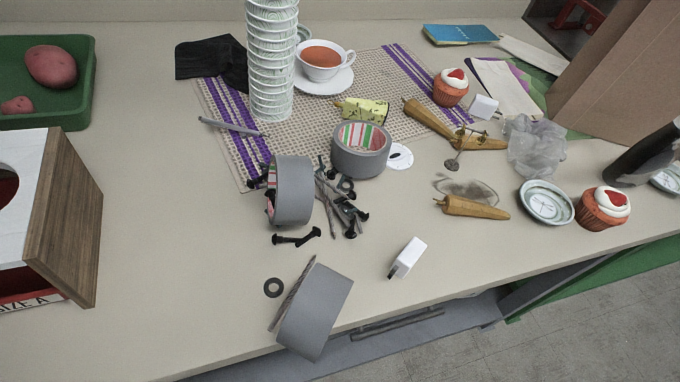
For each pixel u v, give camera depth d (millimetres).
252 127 644
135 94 652
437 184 634
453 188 633
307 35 835
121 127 600
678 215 681
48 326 408
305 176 471
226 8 823
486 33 989
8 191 438
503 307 1273
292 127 660
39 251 325
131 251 475
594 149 766
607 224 589
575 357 1406
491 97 822
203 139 613
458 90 726
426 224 577
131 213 508
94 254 450
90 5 737
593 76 696
